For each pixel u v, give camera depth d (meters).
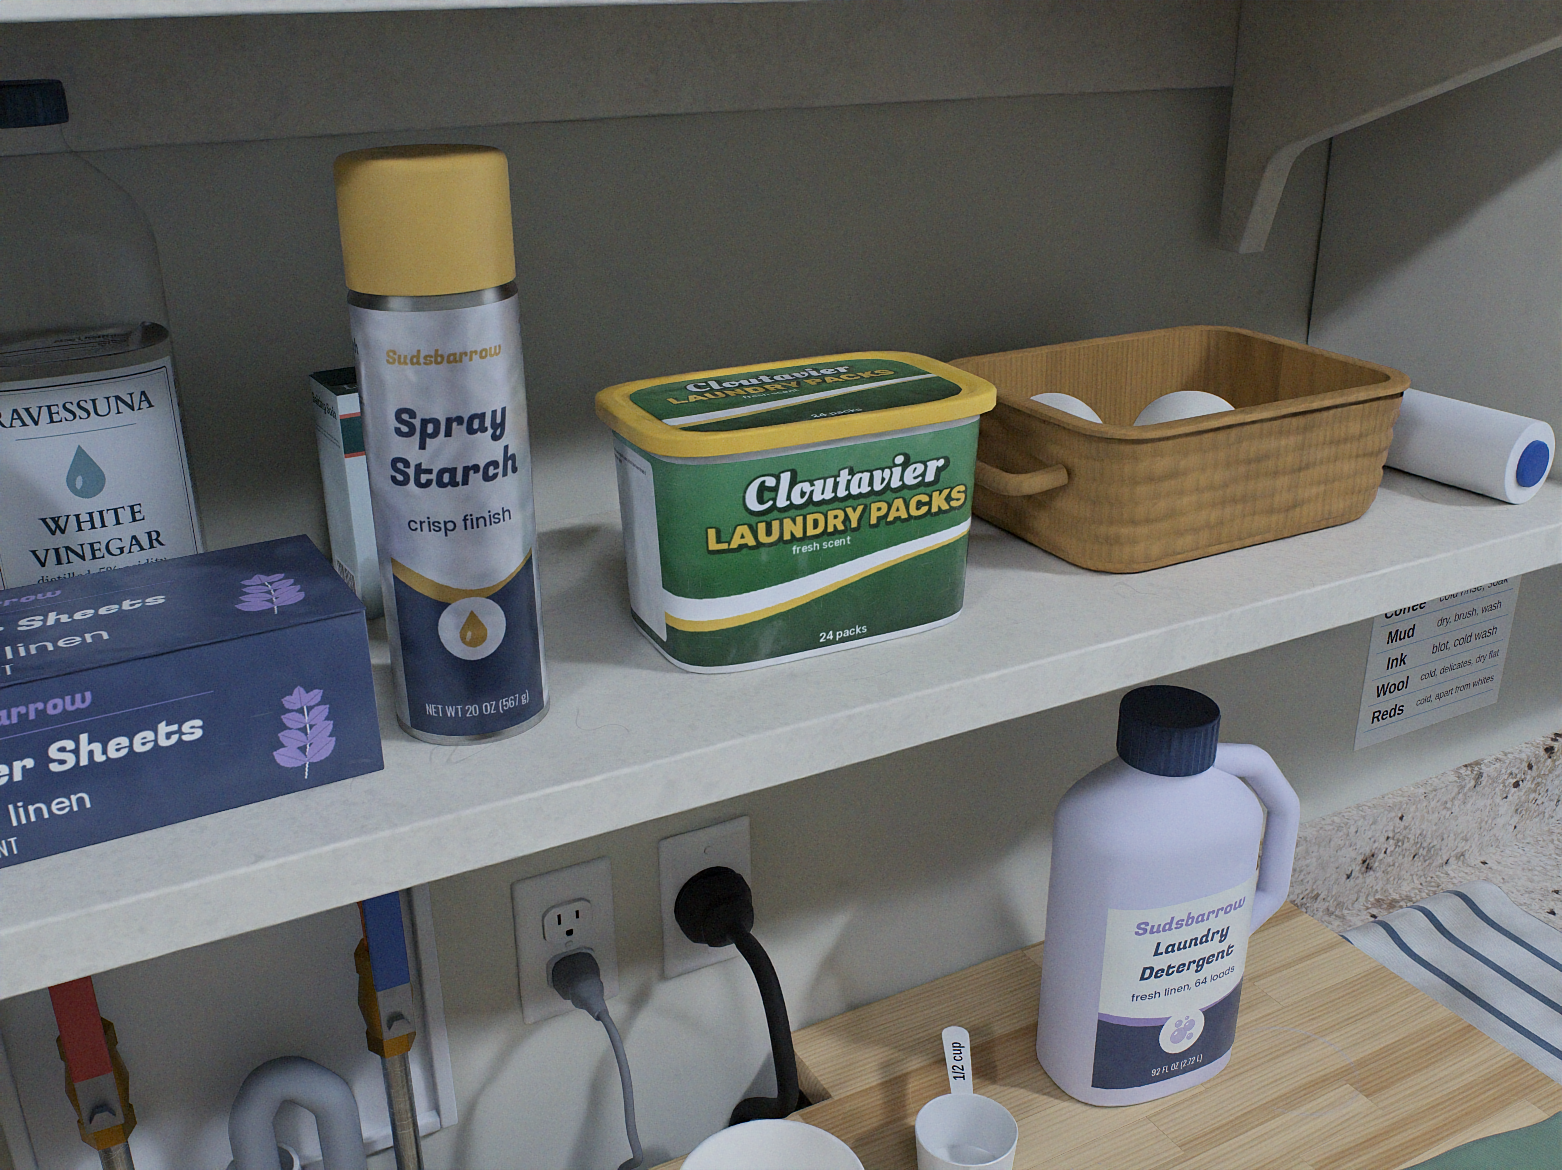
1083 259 1.007
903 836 1.109
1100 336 1.037
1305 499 0.825
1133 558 0.781
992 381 0.895
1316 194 1.091
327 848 0.551
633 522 0.695
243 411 0.777
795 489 0.659
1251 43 0.971
